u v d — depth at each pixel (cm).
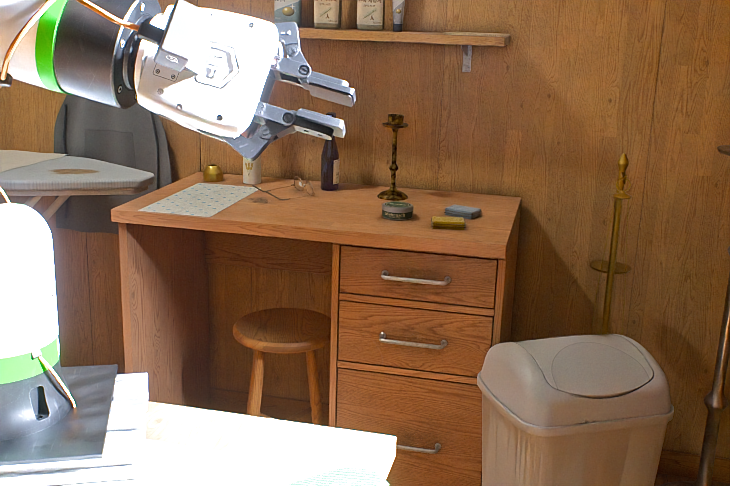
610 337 206.5
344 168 272.5
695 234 252.8
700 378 263.1
